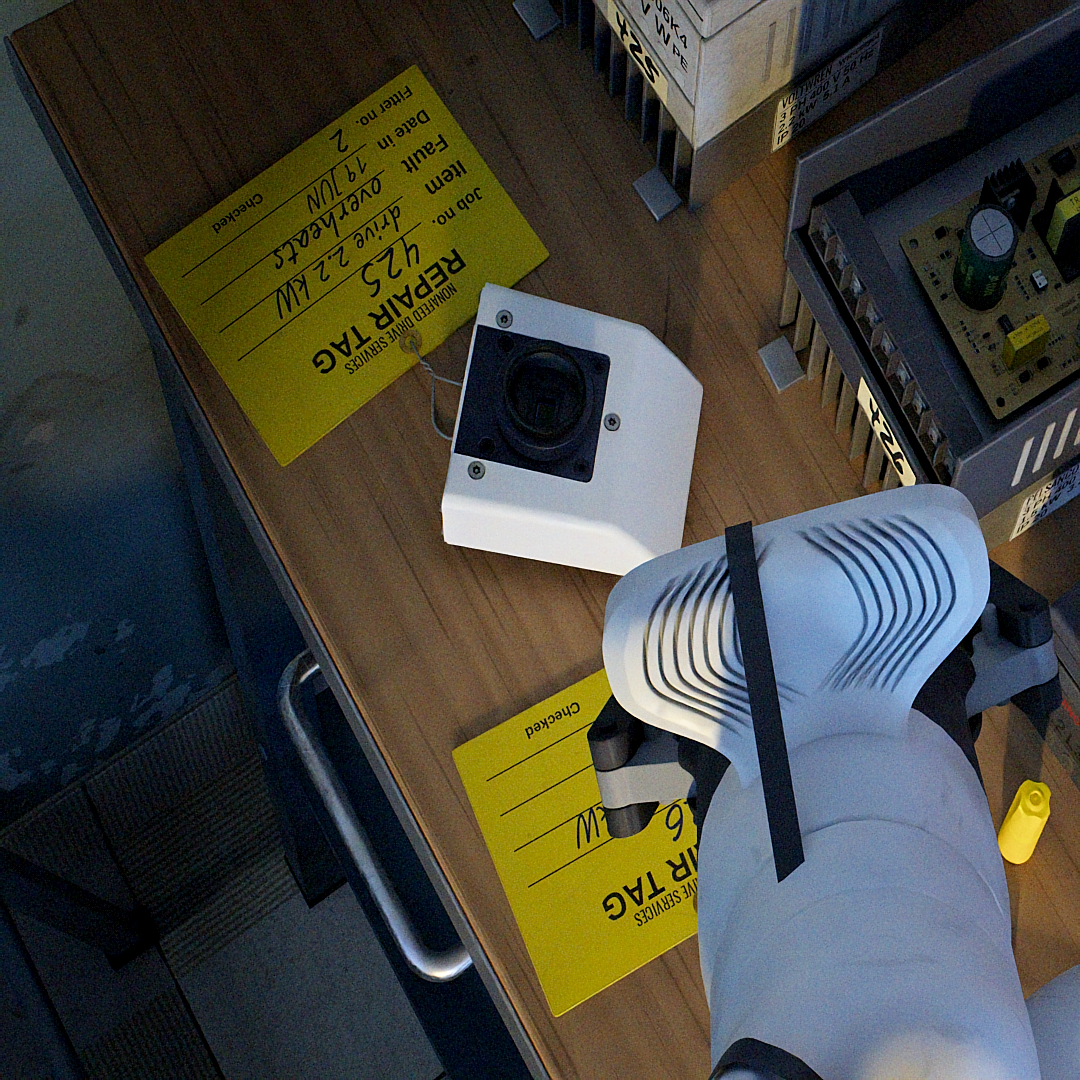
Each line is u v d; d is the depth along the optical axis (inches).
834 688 19.06
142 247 32.57
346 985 60.57
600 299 34.10
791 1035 15.89
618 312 34.10
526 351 31.32
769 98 34.36
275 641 48.75
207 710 58.65
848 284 32.44
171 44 33.83
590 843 31.04
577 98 35.24
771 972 16.75
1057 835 32.86
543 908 30.57
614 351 32.14
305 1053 59.70
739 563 18.65
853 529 18.90
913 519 18.83
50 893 53.58
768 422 34.07
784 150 35.84
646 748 22.90
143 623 53.76
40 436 45.71
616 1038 30.25
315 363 32.54
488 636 31.79
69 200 41.28
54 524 48.26
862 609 18.91
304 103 34.04
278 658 49.41
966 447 31.40
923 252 33.28
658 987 30.63
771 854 18.12
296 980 60.30
